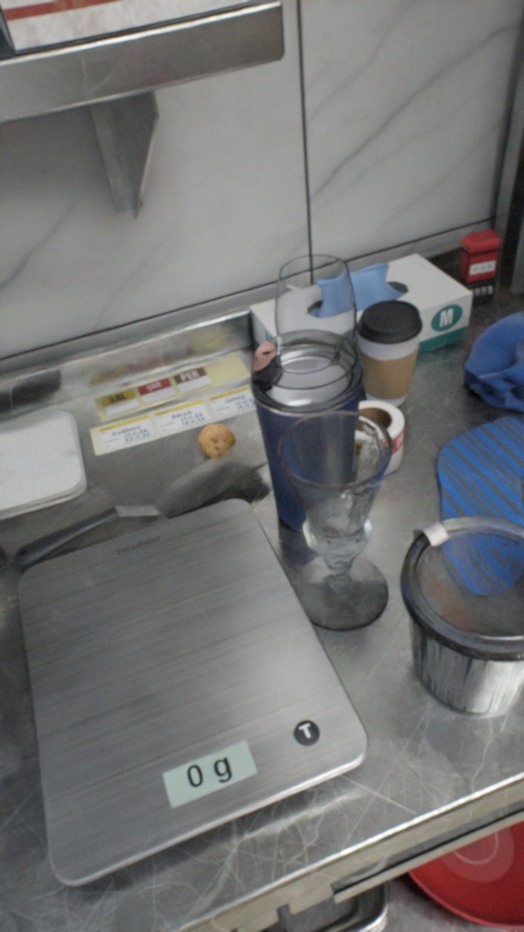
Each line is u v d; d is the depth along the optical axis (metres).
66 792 0.466
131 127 0.567
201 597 0.569
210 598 0.567
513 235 0.899
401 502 0.651
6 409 0.818
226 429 0.714
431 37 0.753
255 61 0.427
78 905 0.440
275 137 0.761
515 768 0.467
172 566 0.596
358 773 0.476
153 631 0.550
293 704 0.492
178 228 0.788
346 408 0.531
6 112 0.400
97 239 0.765
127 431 0.777
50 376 0.809
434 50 0.762
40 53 0.390
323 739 0.471
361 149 0.803
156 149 0.727
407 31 0.740
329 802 0.465
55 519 0.690
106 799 0.460
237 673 0.514
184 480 0.695
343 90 0.754
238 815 0.445
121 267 0.794
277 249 0.846
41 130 0.681
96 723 0.499
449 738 0.486
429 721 0.496
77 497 0.709
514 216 0.880
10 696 0.551
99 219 0.752
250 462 0.683
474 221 0.919
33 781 0.499
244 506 0.638
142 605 0.570
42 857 0.462
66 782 0.471
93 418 0.804
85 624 0.563
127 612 0.567
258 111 0.738
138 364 0.838
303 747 0.469
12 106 0.399
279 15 0.416
